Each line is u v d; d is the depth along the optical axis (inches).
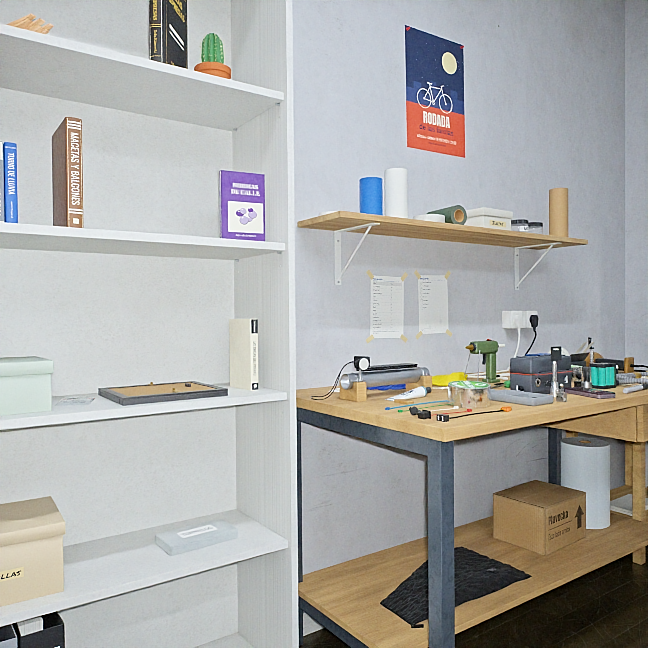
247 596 62.81
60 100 54.01
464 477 86.62
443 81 83.35
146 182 58.65
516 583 66.38
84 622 55.60
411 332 80.26
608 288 108.77
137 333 58.25
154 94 53.07
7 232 41.75
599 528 82.75
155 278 59.25
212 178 62.72
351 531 74.56
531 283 95.46
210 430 62.82
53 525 44.88
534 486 82.51
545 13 97.03
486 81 88.72
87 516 55.67
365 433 55.36
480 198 88.16
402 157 79.05
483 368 88.86
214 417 63.07
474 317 87.60
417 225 68.68
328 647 67.68
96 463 56.11
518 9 92.97
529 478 95.58
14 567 43.60
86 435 55.56
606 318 108.47
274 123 56.37
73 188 46.74
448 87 83.94
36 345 53.03
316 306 71.19
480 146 88.06
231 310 64.13
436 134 82.63
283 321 55.59
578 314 103.24
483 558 73.08
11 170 45.88
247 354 56.96
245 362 57.31
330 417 60.09
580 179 103.26
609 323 109.07
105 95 53.20
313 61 70.65
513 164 92.57
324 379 71.96
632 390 63.83
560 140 99.74
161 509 59.80
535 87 95.65
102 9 56.08
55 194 50.49
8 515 46.91
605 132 107.76
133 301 58.00
